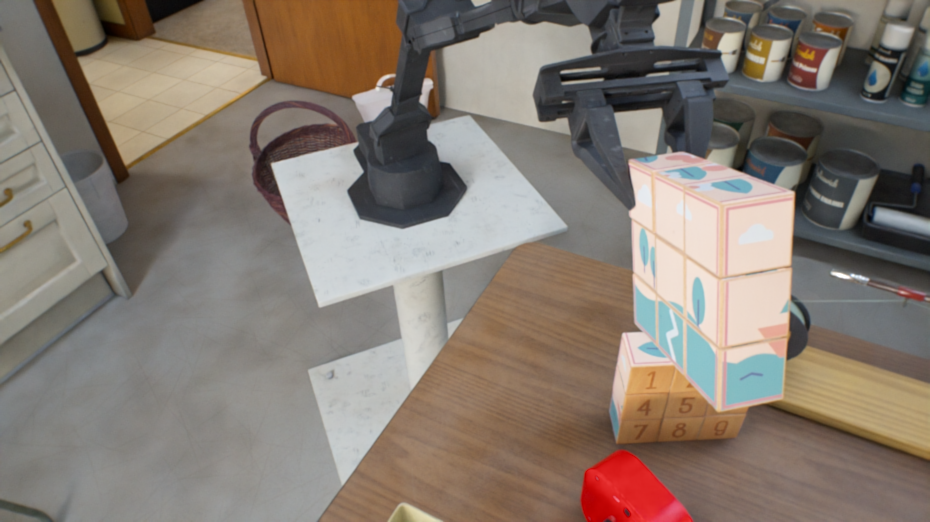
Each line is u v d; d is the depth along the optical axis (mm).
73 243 1776
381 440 729
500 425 738
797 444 701
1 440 1617
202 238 2218
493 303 887
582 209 2253
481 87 2705
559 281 914
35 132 1594
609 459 587
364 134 1236
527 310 874
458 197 1143
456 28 750
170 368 1781
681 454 699
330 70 2893
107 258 1889
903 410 709
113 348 1845
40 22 2074
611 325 847
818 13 1827
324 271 1022
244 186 2450
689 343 421
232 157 2614
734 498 658
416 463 705
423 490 680
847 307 1848
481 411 753
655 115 2403
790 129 2025
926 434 684
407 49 892
